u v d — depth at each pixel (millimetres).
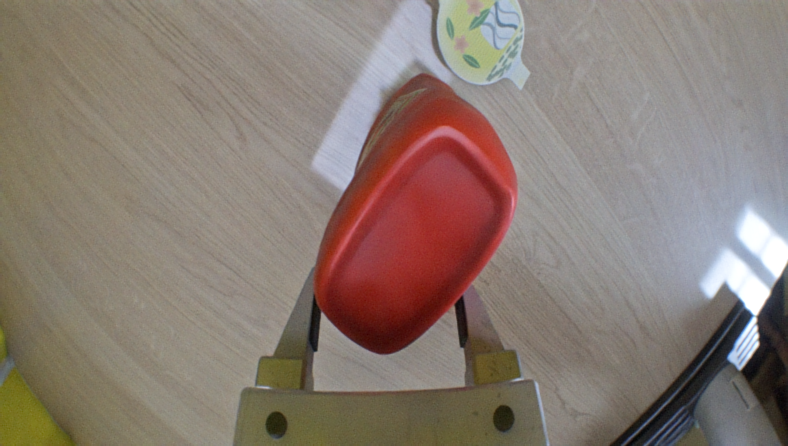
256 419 81
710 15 187
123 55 225
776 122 208
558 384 353
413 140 91
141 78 235
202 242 297
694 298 304
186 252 302
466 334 121
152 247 302
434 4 215
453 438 79
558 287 301
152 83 237
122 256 309
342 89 241
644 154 246
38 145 255
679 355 340
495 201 97
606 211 269
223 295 320
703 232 271
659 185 256
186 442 446
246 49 229
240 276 309
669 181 253
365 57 232
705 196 255
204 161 265
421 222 101
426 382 353
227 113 249
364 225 101
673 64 212
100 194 280
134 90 239
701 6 186
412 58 231
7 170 267
